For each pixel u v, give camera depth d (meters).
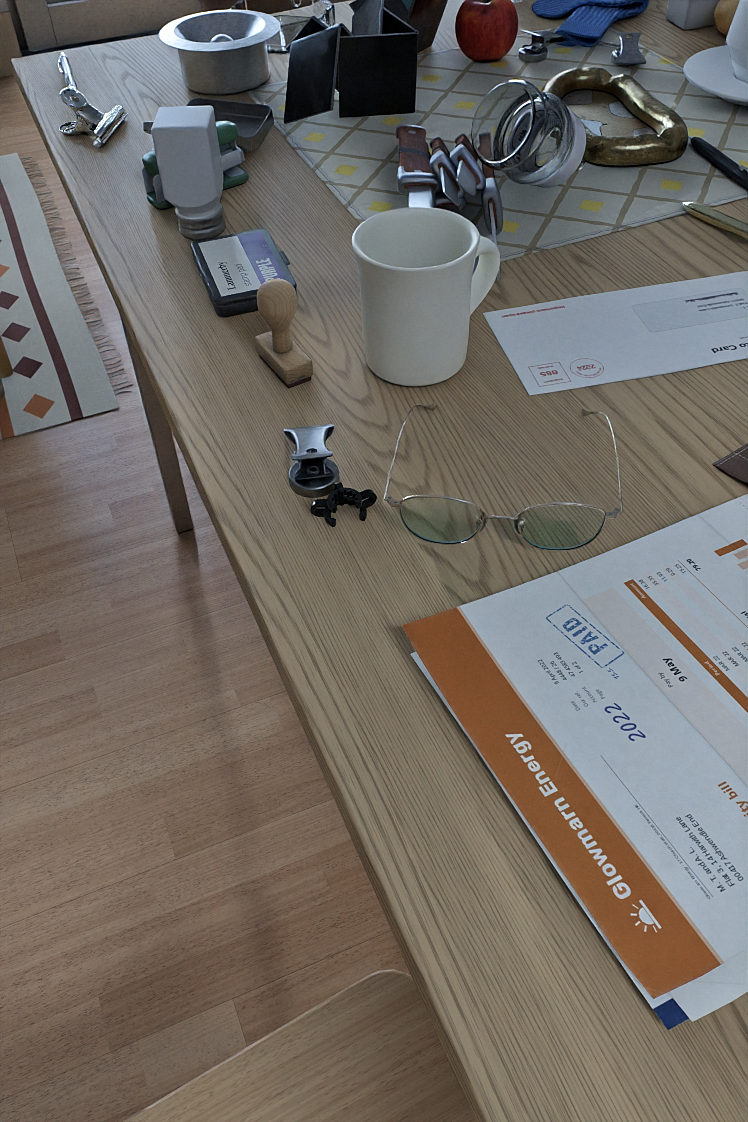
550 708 0.478
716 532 0.558
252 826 1.266
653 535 0.558
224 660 1.458
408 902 0.422
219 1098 0.637
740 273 0.764
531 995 0.393
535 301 0.750
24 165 2.677
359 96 0.981
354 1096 0.634
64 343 2.057
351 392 0.678
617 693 0.483
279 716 1.384
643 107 0.943
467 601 0.540
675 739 0.464
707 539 0.555
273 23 1.051
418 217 0.660
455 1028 0.386
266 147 0.960
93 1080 1.065
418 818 0.449
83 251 2.337
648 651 0.501
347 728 0.485
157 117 0.780
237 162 0.894
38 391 1.942
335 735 0.482
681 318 0.724
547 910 0.417
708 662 0.495
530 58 1.080
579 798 0.444
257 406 0.671
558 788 0.448
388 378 0.676
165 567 1.597
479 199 0.867
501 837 0.441
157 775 1.325
